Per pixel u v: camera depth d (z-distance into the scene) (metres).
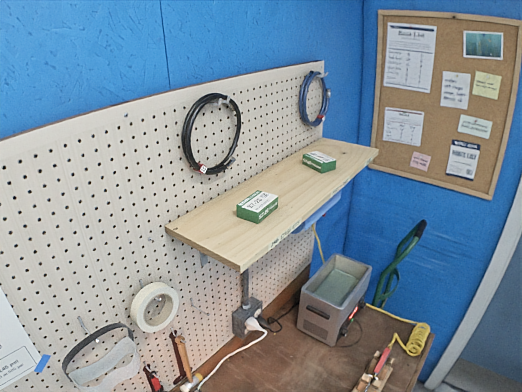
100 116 0.526
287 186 0.802
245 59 0.773
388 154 1.368
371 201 1.526
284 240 1.115
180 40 0.626
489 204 1.095
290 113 0.929
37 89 0.464
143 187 0.632
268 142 0.886
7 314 0.489
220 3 0.668
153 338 0.771
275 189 0.794
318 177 0.831
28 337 0.526
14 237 0.473
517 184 0.982
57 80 0.482
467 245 1.218
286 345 1.106
